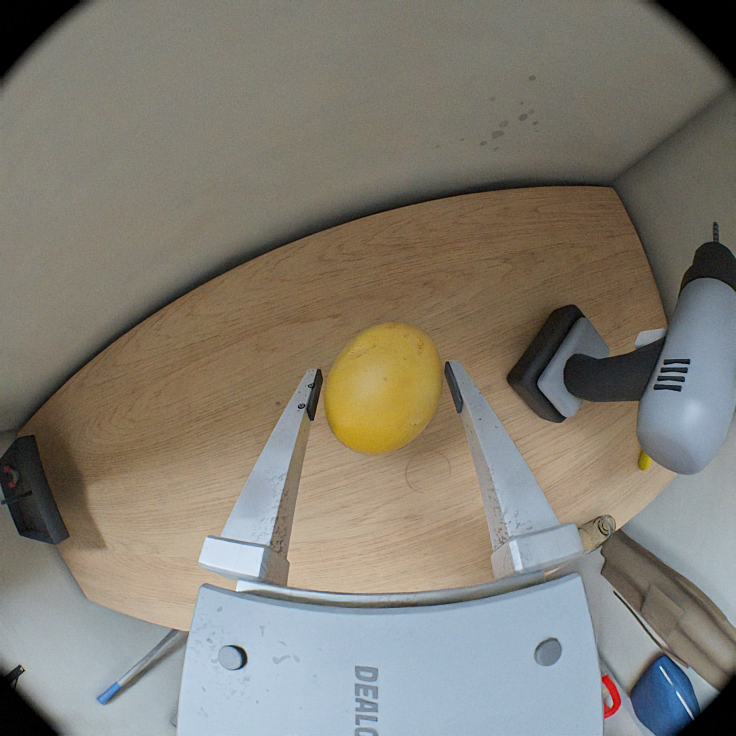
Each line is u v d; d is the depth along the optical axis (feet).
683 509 0.799
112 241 0.482
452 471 0.894
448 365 0.450
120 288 0.696
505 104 0.439
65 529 0.679
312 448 0.907
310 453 0.908
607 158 0.647
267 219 0.776
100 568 0.984
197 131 0.336
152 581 0.959
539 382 0.699
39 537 0.617
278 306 0.901
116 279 0.639
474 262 0.877
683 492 0.823
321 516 0.912
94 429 0.946
